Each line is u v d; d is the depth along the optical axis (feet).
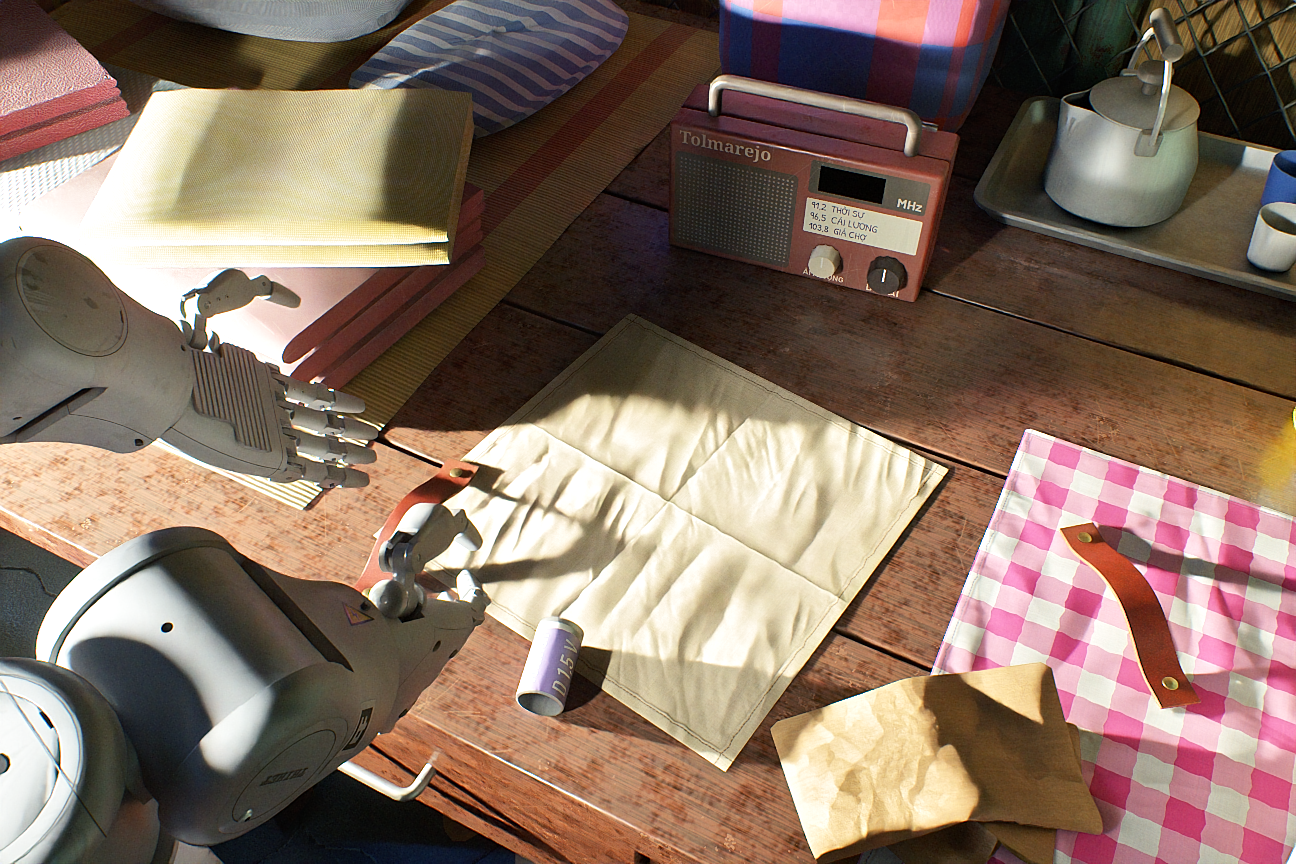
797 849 2.272
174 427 2.035
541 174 3.898
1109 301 3.444
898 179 3.155
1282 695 2.510
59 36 3.760
